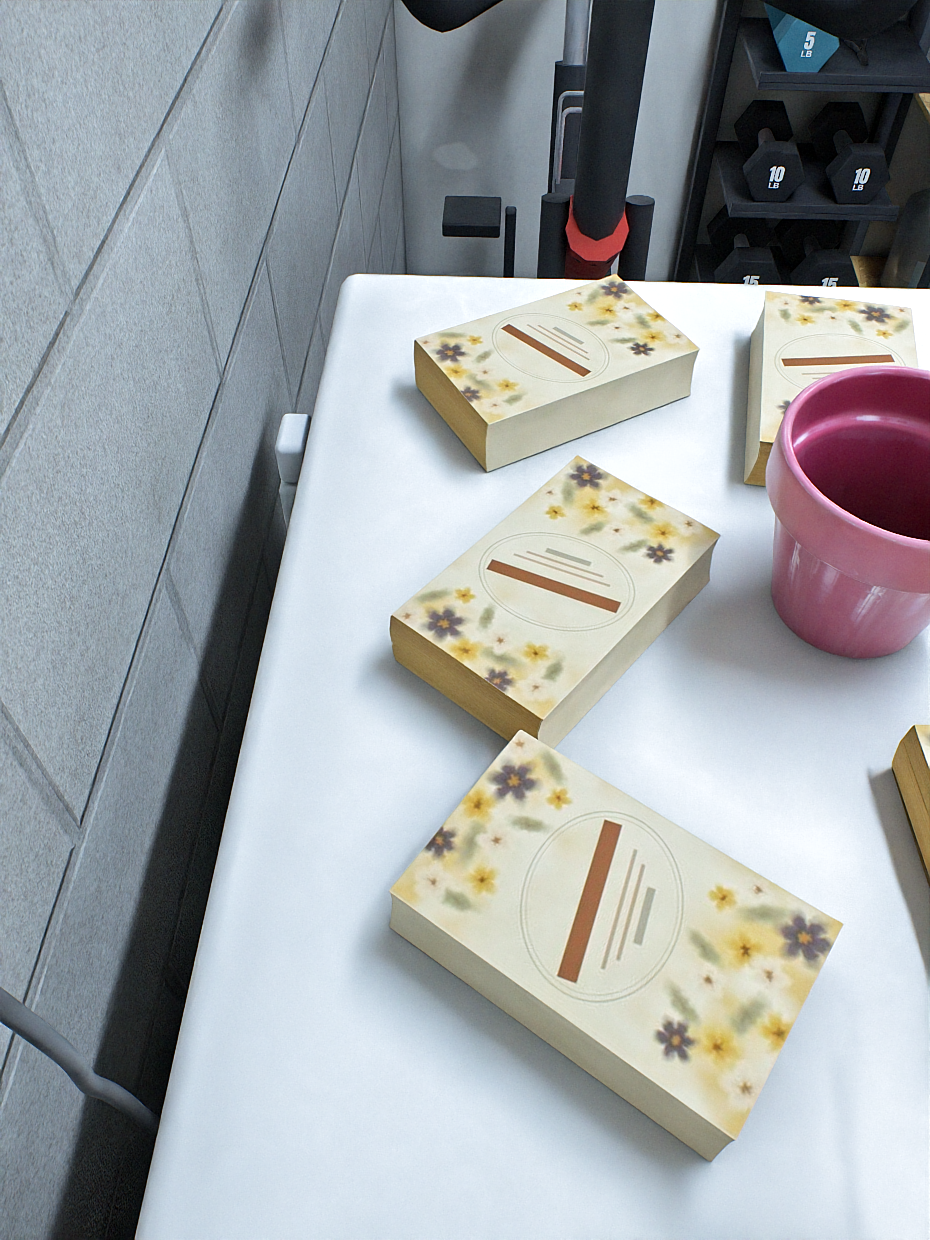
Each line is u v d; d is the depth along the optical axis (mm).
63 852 533
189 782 756
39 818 503
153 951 686
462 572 576
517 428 677
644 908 450
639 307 745
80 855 556
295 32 1034
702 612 611
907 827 520
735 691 574
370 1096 437
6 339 452
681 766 542
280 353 1016
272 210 959
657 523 602
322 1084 440
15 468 465
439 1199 412
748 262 1957
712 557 640
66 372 516
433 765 542
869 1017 459
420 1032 454
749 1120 431
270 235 955
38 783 501
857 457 596
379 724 559
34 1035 319
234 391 845
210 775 812
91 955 577
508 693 523
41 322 486
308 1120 431
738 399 740
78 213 524
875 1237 404
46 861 513
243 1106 434
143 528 637
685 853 467
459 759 545
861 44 1772
